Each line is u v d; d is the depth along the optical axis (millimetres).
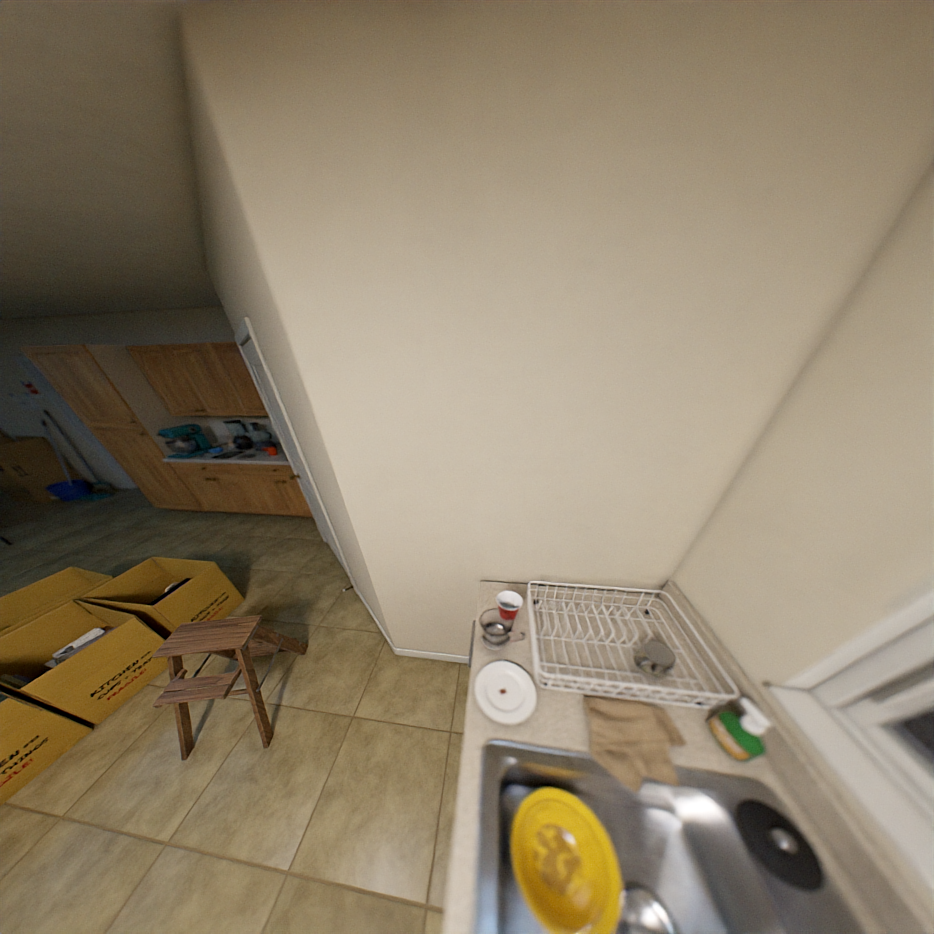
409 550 1054
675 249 493
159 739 1239
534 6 377
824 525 518
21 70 494
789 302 514
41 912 849
